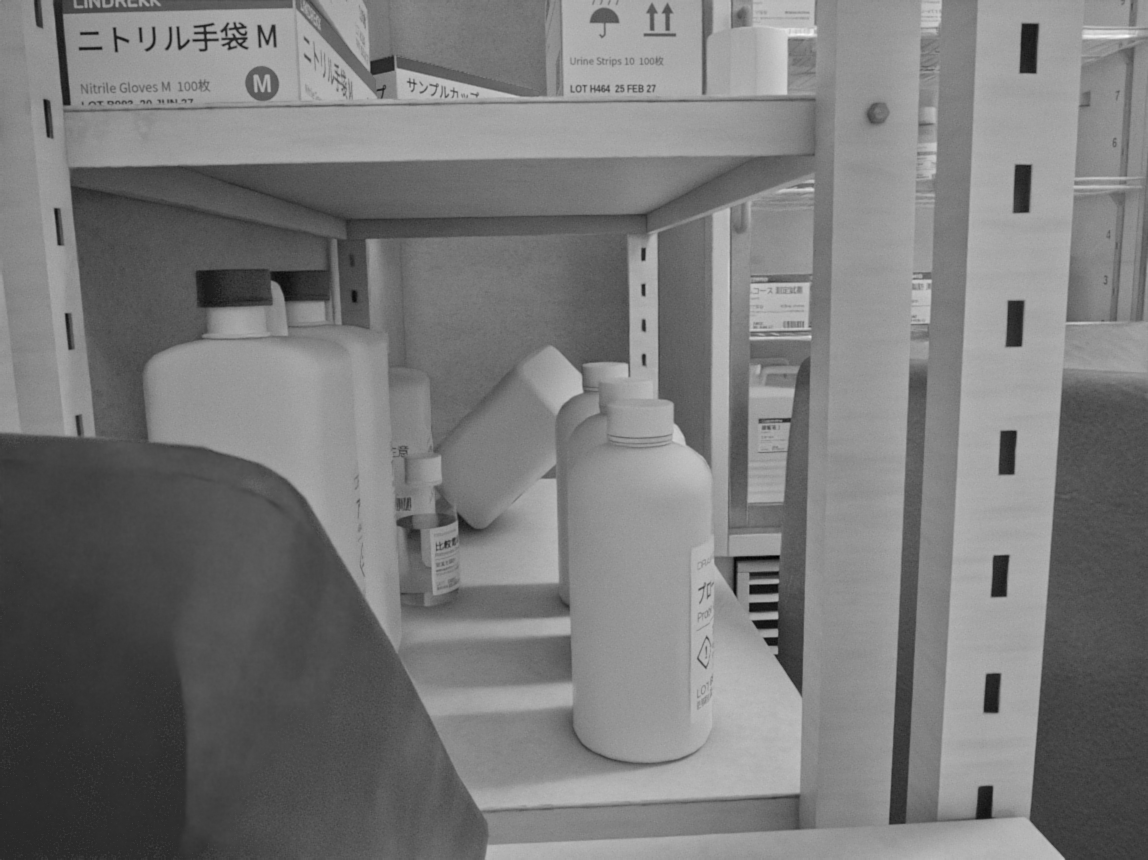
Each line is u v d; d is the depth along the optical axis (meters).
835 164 0.429
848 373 0.445
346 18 0.591
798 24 1.486
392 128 0.446
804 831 0.367
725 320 1.437
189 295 0.752
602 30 0.475
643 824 0.513
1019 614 0.363
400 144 0.447
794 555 0.789
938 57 1.619
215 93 0.469
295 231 1.107
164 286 0.700
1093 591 0.578
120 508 0.125
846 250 0.435
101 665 0.117
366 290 1.281
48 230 0.421
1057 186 0.336
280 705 0.132
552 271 2.067
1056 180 0.335
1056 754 0.608
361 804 0.167
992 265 0.339
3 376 0.351
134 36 0.463
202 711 0.116
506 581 0.887
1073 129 0.332
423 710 0.211
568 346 2.097
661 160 0.683
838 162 0.429
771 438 1.609
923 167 1.534
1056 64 0.328
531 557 0.961
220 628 0.121
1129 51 1.524
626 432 0.539
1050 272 0.341
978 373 0.346
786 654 0.808
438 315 2.071
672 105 0.450
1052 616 0.601
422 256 2.048
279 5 0.463
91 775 0.113
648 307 1.303
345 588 0.154
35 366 0.426
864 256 0.436
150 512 0.125
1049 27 0.326
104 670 0.117
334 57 0.551
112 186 0.544
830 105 0.431
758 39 0.543
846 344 0.443
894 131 0.427
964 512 0.354
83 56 0.464
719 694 0.638
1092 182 1.652
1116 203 1.572
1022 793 0.376
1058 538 0.595
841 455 0.452
